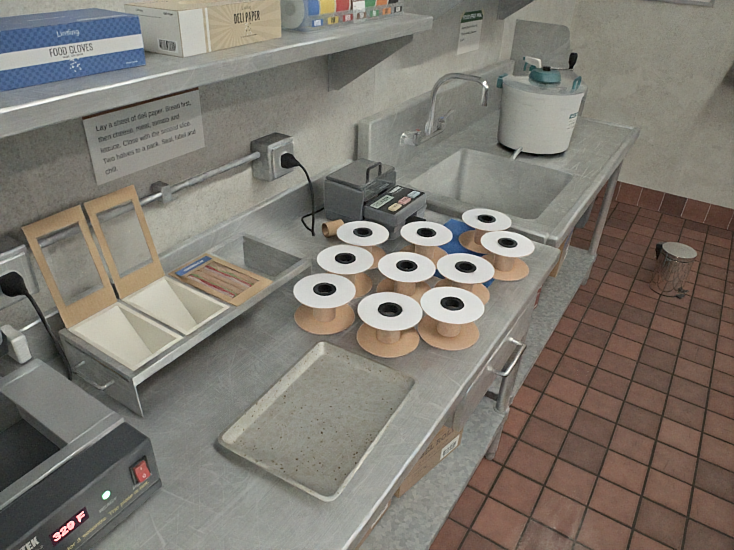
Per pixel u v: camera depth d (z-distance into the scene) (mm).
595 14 3687
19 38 725
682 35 3467
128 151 1180
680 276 2977
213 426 1004
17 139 981
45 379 909
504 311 1340
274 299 1348
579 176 2113
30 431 941
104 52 824
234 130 1433
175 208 1349
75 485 748
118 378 996
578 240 3578
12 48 723
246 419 1002
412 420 1034
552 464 2064
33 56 747
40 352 1110
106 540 810
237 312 1154
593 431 2206
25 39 732
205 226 1456
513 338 1443
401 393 1091
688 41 3463
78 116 753
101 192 1162
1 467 876
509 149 2343
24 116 692
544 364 2540
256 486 900
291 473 923
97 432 820
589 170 2172
